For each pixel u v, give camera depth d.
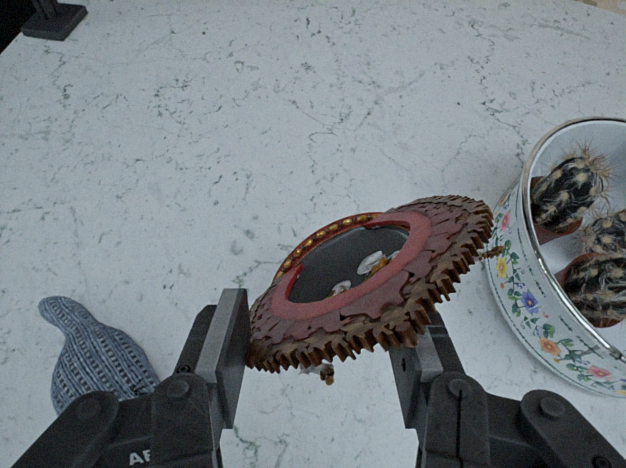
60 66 0.416
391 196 0.355
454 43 0.466
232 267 0.316
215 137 0.377
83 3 0.473
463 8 0.504
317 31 0.461
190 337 0.107
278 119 0.392
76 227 0.325
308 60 0.436
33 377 0.267
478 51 0.462
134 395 0.241
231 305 0.113
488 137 0.396
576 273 0.263
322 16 0.476
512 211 0.279
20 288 0.297
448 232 0.117
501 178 0.372
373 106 0.407
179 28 0.453
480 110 0.414
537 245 0.238
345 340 0.092
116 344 0.254
